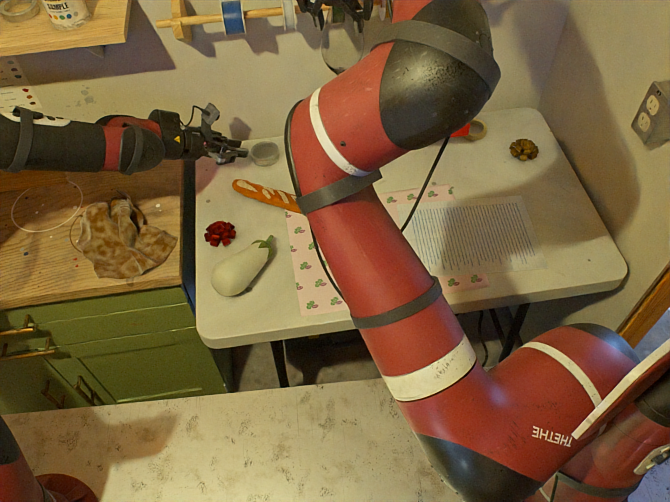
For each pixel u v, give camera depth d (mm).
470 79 485
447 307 620
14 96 1283
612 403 502
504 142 1438
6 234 1264
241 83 1353
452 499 924
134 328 1358
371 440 986
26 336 1314
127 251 1223
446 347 599
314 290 1181
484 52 483
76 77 1271
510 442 603
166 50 1254
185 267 1319
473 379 609
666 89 976
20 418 1021
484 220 1284
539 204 1311
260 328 1130
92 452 982
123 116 1150
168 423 1011
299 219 1298
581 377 642
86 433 1003
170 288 1250
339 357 1895
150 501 932
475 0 519
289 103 1422
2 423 714
